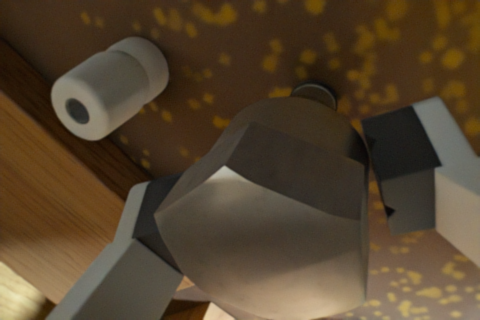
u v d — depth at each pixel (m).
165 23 0.095
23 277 0.230
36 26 0.112
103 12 0.100
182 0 0.090
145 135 0.126
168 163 0.130
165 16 0.094
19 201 0.156
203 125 0.114
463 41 0.072
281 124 0.053
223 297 0.061
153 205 0.069
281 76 0.094
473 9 0.068
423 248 0.113
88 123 0.085
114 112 0.084
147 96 0.098
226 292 0.059
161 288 0.071
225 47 0.094
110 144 0.132
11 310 0.257
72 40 0.110
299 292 0.052
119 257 0.062
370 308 0.144
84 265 0.173
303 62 0.089
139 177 0.133
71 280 0.195
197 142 0.119
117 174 0.127
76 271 0.183
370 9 0.076
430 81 0.080
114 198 0.124
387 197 0.052
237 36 0.091
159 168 0.134
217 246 0.051
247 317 0.186
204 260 0.055
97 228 0.143
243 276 0.054
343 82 0.089
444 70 0.078
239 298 0.059
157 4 0.093
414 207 0.053
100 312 0.060
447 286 0.120
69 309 0.057
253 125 0.050
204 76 0.102
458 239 0.051
